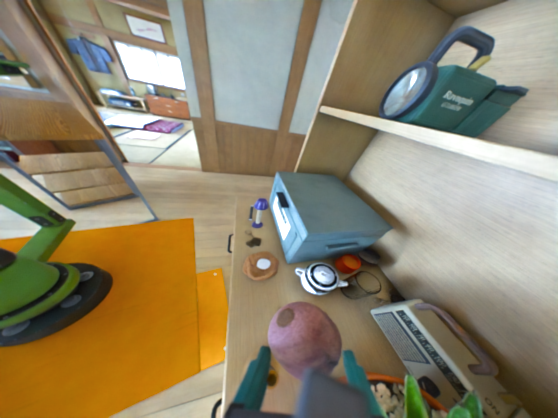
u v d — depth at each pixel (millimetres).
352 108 482
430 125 257
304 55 1598
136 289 374
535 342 255
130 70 4329
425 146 415
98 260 411
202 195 1974
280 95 1849
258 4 1305
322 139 549
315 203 453
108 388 255
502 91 226
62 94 1519
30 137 735
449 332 296
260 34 1440
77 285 326
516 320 273
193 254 475
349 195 539
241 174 2654
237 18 1344
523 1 275
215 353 837
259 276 412
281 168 2704
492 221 302
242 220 604
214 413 286
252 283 414
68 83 1526
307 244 387
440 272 377
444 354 267
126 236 483
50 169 1216
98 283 337
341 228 379
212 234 1499
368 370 315
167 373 279
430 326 299
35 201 342
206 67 1544
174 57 4258
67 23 3518
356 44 367
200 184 2171
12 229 1186
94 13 3486
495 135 301
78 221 1346
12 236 1145
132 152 2574
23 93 1473
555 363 239
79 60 3986
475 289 321
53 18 3438
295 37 1494
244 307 365
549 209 246
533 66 263
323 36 1521
